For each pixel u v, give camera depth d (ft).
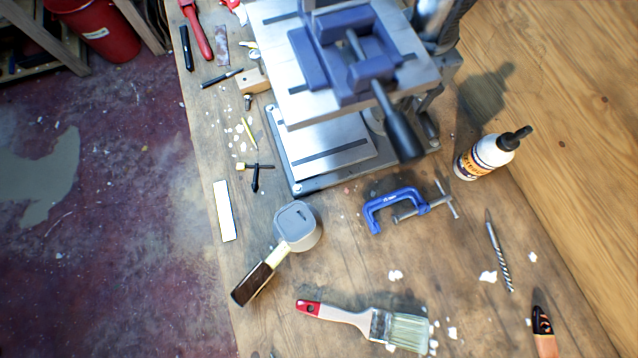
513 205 1.720
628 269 1.269
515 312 1.512
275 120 1.808
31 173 4.858
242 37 2.194
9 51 5.417
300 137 1.764
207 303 4.136
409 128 0.755
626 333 1.366
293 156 1.719
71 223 4.553
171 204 4.660
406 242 1.646
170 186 4.769
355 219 1.695
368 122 1.796
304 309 1.492
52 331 4.002
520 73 1.501
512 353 1.445
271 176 1.792
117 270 4.298
